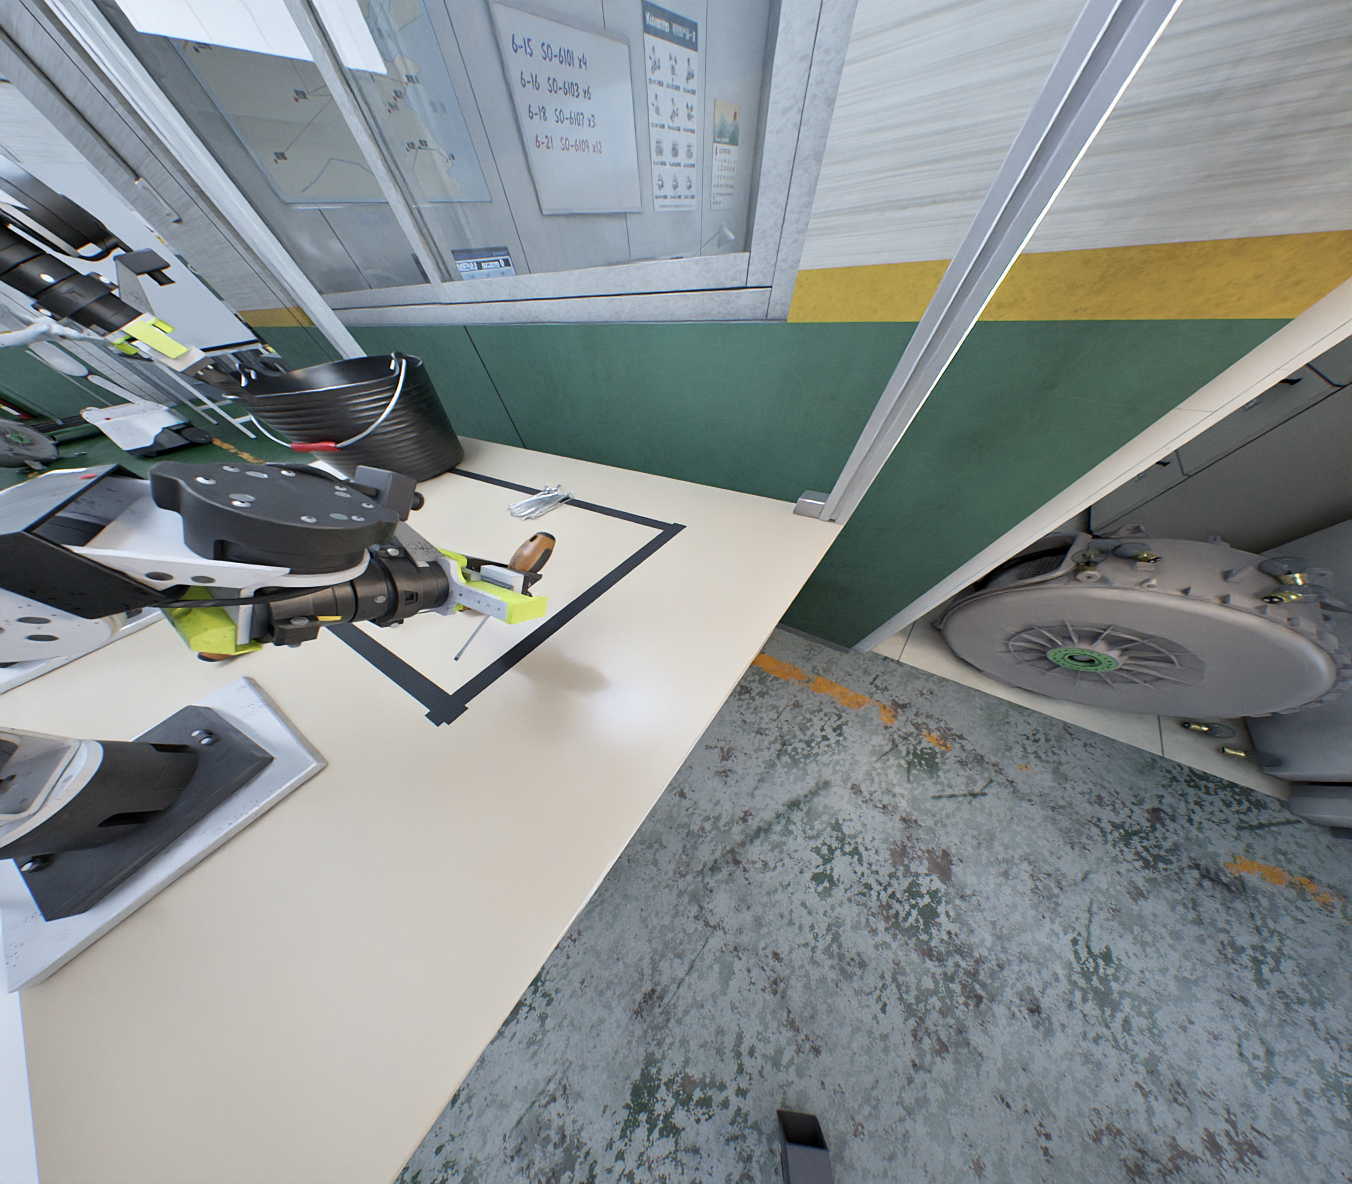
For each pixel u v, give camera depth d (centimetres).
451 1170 52.0
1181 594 59.5
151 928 23.8
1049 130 19.9
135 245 235.5
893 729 91.8
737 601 40.8
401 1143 17.1
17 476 308.5
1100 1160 48.4
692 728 30.5
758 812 81.1
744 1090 54.8
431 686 35.9
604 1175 50.7
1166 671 69.2
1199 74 23.1
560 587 45.2
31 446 314.2
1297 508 101.5
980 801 79.0
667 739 30.0
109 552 11.5
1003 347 37.8
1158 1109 50.7
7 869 26.0
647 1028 60.0
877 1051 56.3
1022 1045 55.6
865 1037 57.4
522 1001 63.4
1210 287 29.0
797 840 76.8
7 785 22.7
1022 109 27.0
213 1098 18.5
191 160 53.1
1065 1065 54.0
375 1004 20.4
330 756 31.5
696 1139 52.2
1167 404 35.2
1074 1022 56.7
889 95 29.3
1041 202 21.5
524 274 63.1
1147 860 69.7
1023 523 53.6
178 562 12.4
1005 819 76.3
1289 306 27.9
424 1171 52.2
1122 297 31.5
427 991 20.6
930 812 78.4
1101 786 79.1
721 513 54.3
